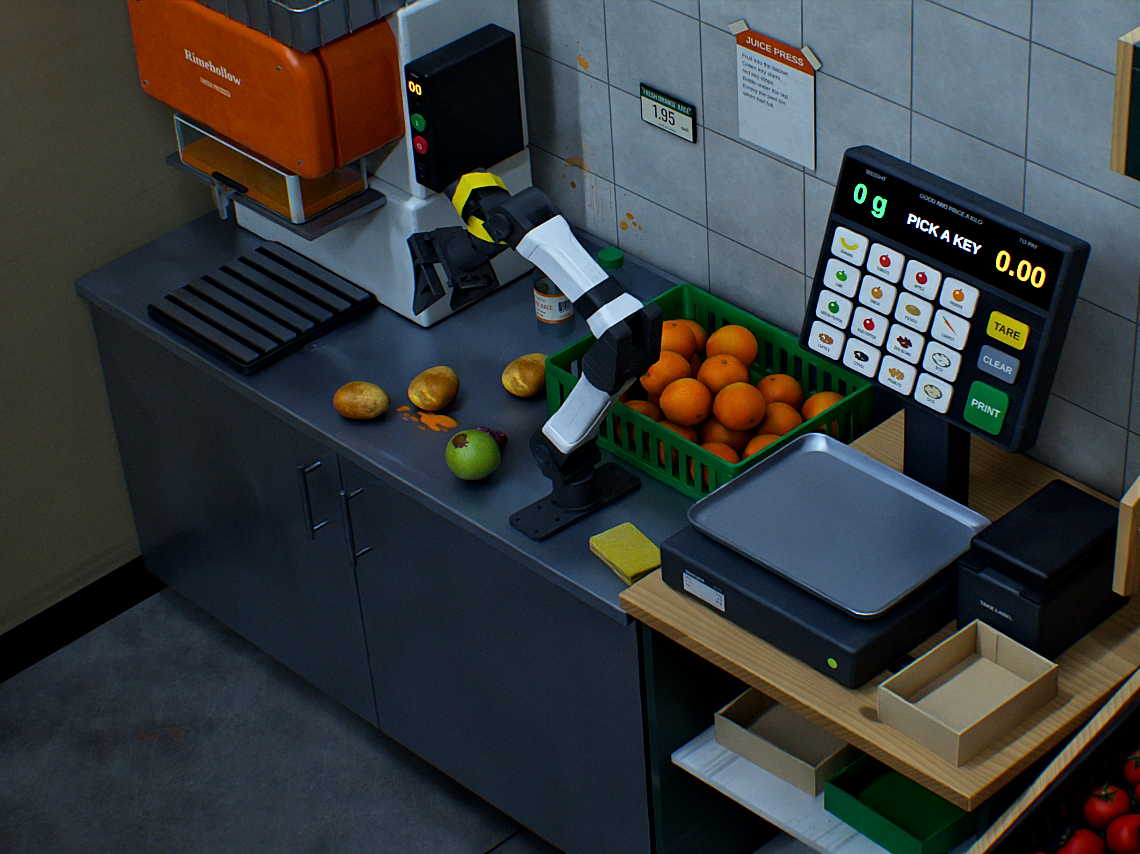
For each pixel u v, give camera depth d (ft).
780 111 13.839
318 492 14.937
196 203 16.171
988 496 13.548
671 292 14.741
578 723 14.197
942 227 12.308
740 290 14.787
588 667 13.849
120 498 16.743
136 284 15.591
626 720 13.846
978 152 13.015
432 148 14.310
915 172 12.443
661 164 14.734
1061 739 12.276
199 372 15.235
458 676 14.850
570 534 13.710
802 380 14.457
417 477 14.109
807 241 14.204
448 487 14.037
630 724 13.838
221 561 16.210
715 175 14.464
